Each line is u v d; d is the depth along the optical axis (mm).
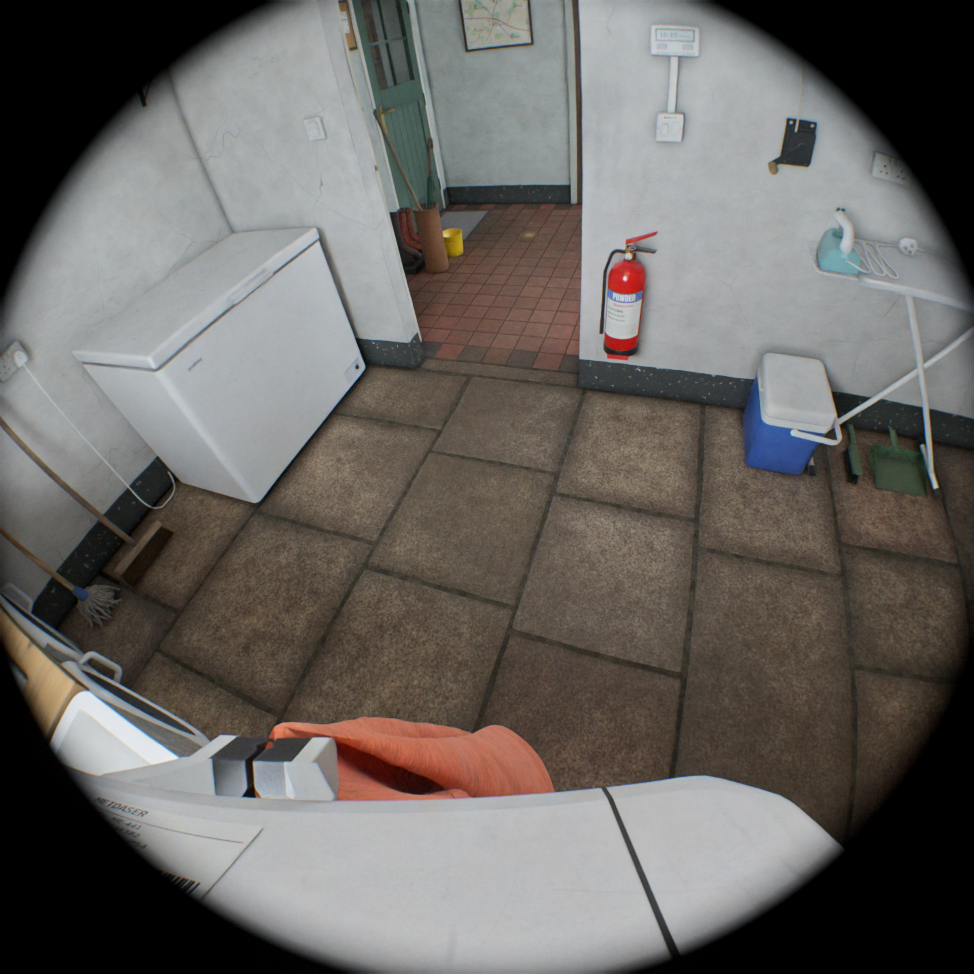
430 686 1430
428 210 3056
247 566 1824
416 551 1777
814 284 1560
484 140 3921
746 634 1405
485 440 2144
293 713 1412
